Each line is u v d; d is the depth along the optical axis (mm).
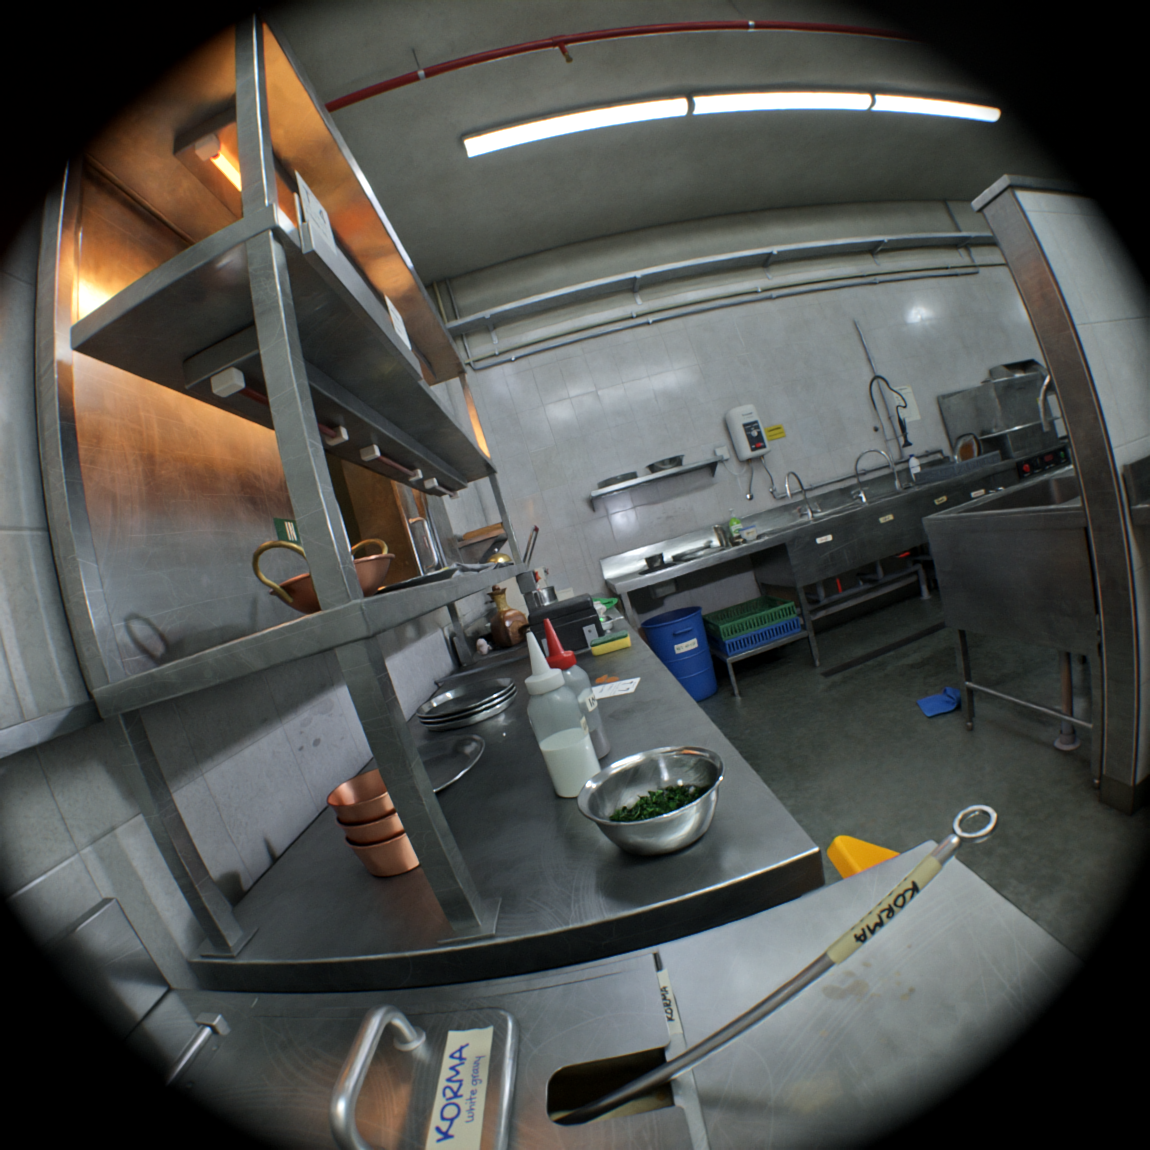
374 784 530
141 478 481
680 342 3578
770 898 324
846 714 2221
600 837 442
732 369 3587
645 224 3473
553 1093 247
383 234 816
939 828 1224
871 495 3607
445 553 1965
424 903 396
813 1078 152
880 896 251
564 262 3547
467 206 2748
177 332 385
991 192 797
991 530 1302
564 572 3665
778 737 2265
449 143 2147
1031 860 916
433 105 1844
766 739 2291
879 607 3674
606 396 3601
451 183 2484
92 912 259
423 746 835
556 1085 253
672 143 2539
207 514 602
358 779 524
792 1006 199
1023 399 2875
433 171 2333
